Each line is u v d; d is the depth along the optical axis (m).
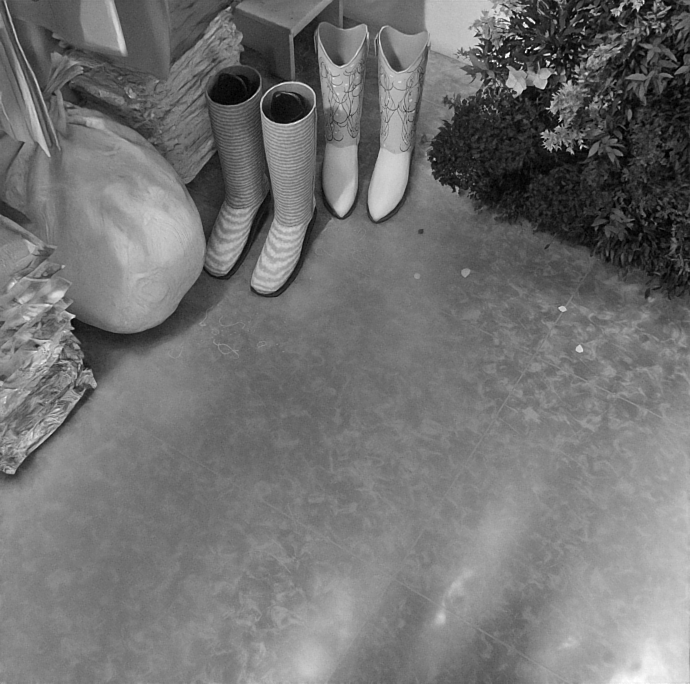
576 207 2.050
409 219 2.320
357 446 1.961
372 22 2.734
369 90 2.590
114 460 1.944
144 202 1.855
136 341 2.114
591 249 2.263
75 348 1.980
